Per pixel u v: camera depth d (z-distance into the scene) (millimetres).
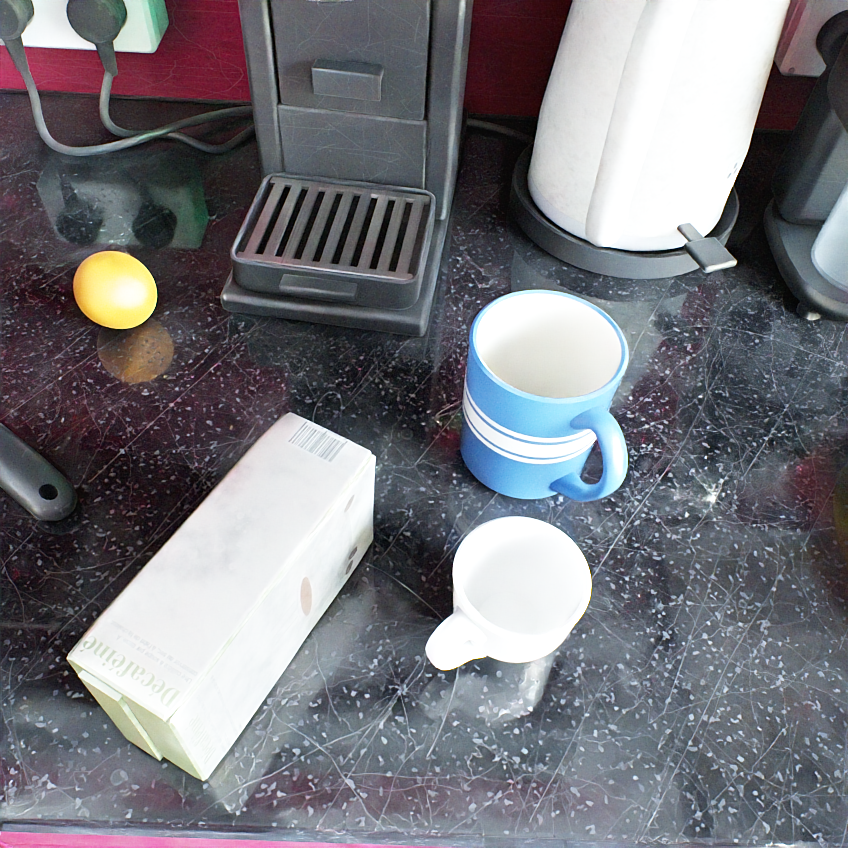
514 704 382
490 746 369
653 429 493
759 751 373
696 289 578
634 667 396
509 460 426
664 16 411
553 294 428
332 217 571
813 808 358
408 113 517
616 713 381
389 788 356
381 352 525
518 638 344
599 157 530
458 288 567
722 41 464
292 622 364
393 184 562
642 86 422
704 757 370
